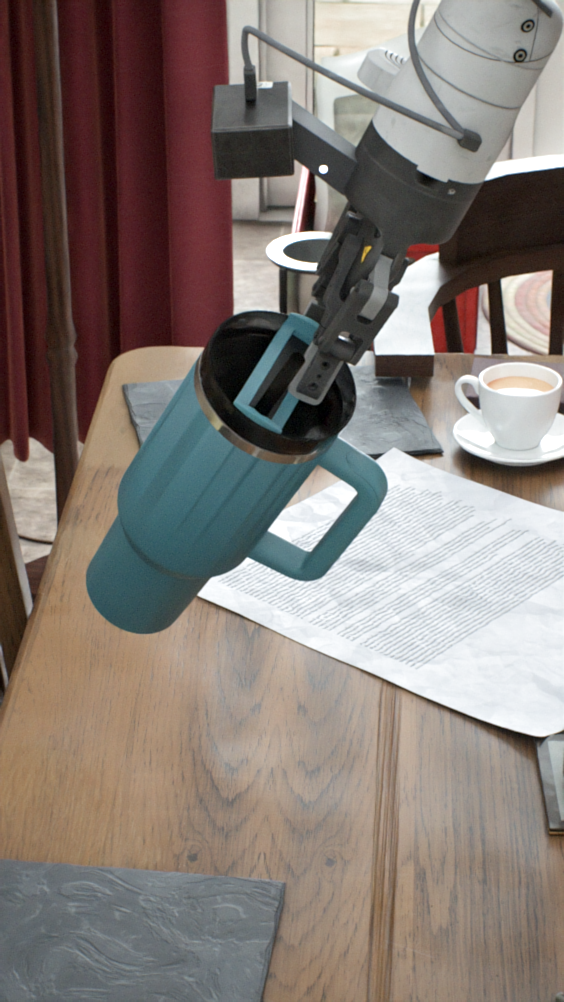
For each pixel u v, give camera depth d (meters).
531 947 1.552
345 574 2.013
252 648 1.902
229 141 1.297
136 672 1.870
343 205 4.167
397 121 1.301
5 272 3.426
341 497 2.147
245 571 2.018
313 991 1.510
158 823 1.681
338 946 1.552
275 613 1.952
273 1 4.829
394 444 2.239
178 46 3.255
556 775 1.725
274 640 1.914
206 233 3.401
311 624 1.937
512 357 2.442
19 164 3.422
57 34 3.000
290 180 5.007
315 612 1.955
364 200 1.323
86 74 3.317
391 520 2.104
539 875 1.623
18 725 1.799
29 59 3.287
